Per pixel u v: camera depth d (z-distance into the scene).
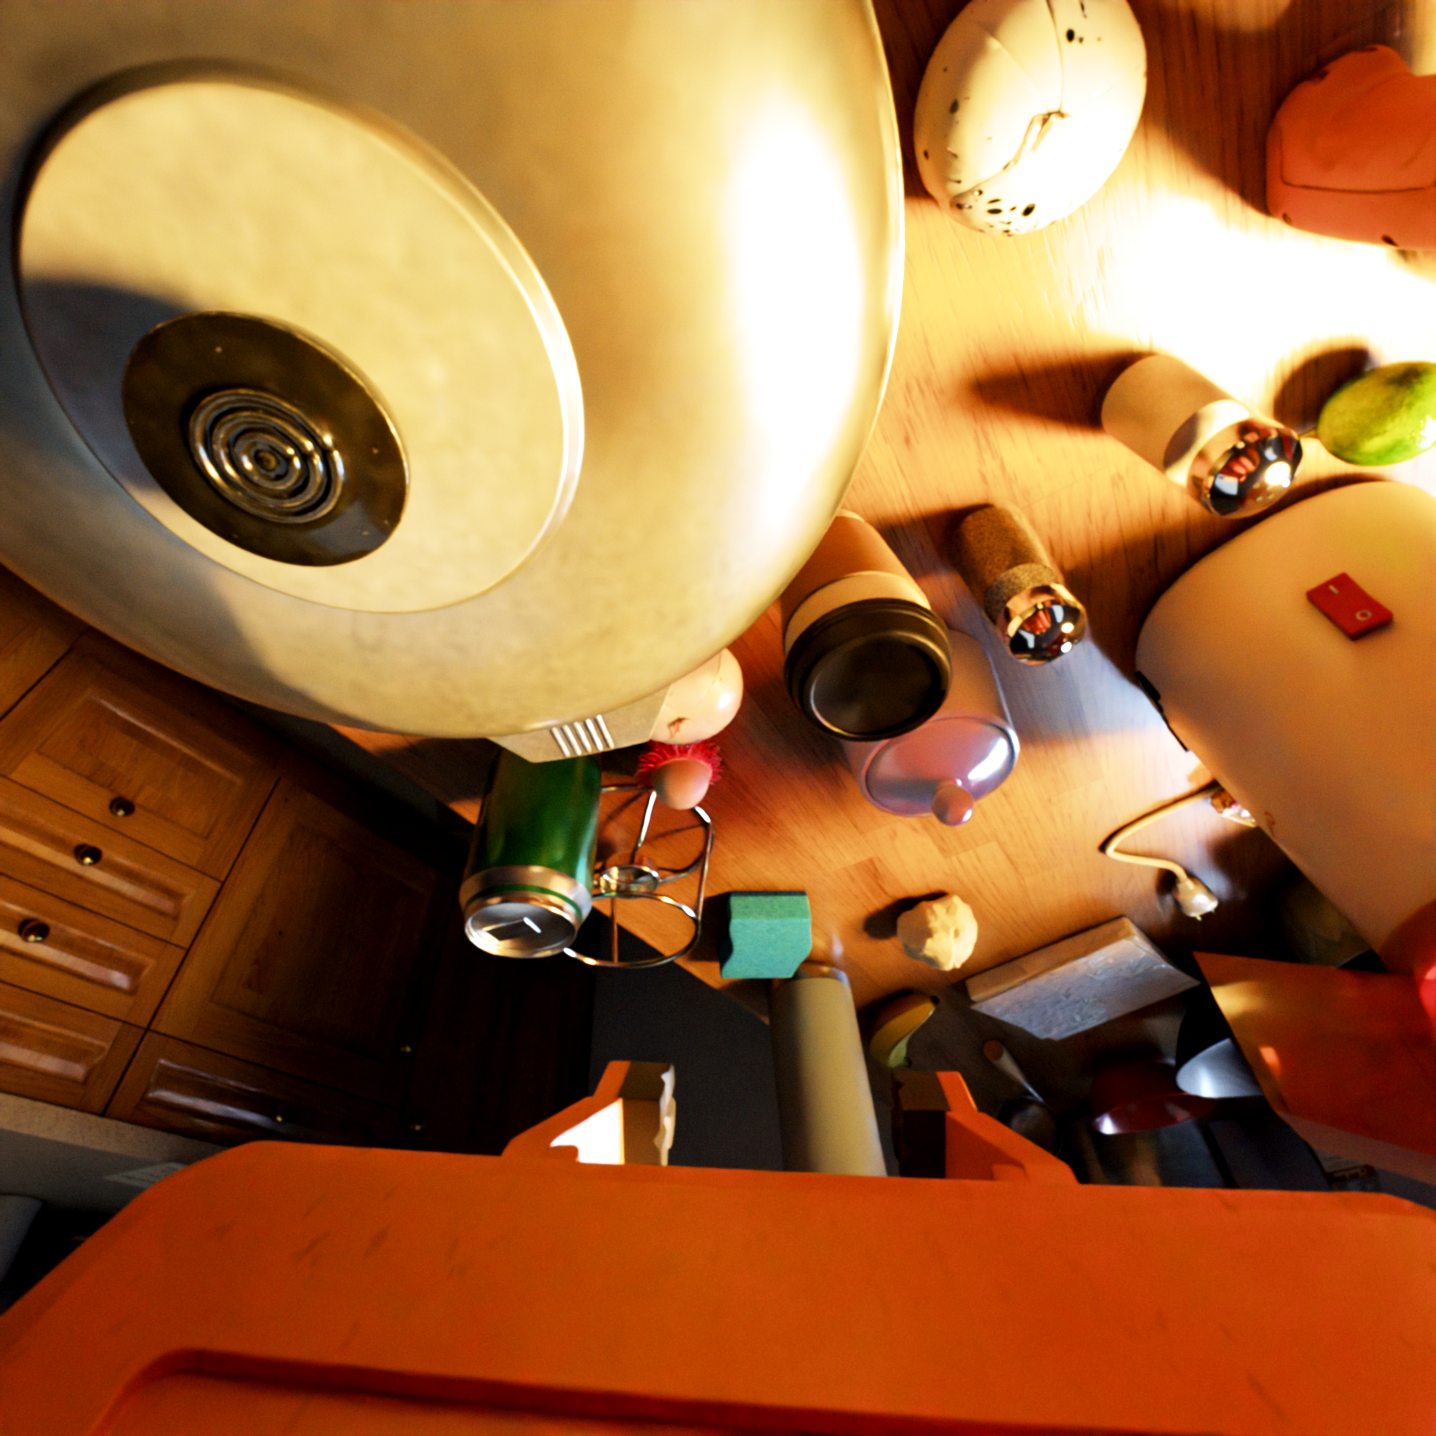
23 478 0.150
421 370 0.134
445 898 1.836
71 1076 1.045
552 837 0.345
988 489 0.323
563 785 0.371
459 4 0.104
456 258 0.122
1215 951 0.677
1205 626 0.333
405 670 0.193
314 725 1.673
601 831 0.486
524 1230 0.096
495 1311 0.083
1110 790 0.487
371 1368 0.076
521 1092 1.784
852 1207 0.099
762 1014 0.715
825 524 0.192
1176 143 0.236
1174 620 0.350
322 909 1.519
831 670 0.255
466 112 0.112
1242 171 0.242
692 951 0.613
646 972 2.150
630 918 0.568
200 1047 1.205
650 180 0.121
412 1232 0.095
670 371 0.143
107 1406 0.071
